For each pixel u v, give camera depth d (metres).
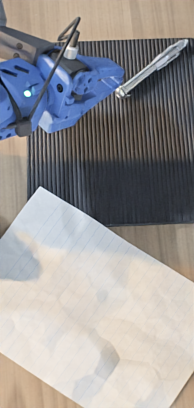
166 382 0.913
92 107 1.030
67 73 0.925
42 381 0.913
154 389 0.910
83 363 0.920
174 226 0.979
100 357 0.922
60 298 0.946
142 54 1.058
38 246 0.967
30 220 0.975
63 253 0.965
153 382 0.913
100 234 0.972
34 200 0.984
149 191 0.990
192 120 1.025
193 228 0.979
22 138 1.019
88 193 0.989
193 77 1.047
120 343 0.928
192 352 0.925
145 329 0.934
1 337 0.929
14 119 0.893
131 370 0.917
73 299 0.946
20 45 0.934
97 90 0.995
